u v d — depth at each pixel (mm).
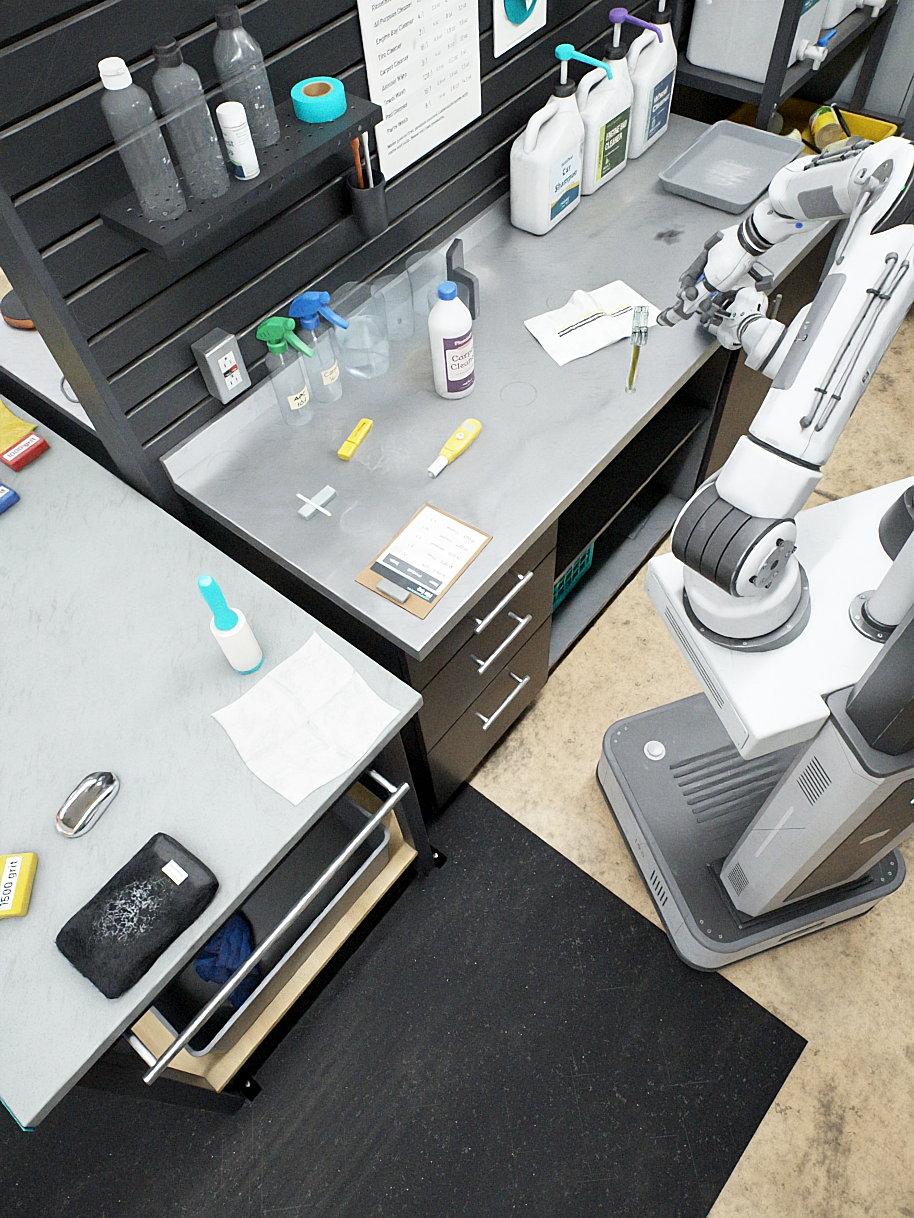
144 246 1209
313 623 1419
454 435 1591
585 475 1542
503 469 1563
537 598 1804
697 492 1043
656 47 1989
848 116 2633
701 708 1964
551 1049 1819
